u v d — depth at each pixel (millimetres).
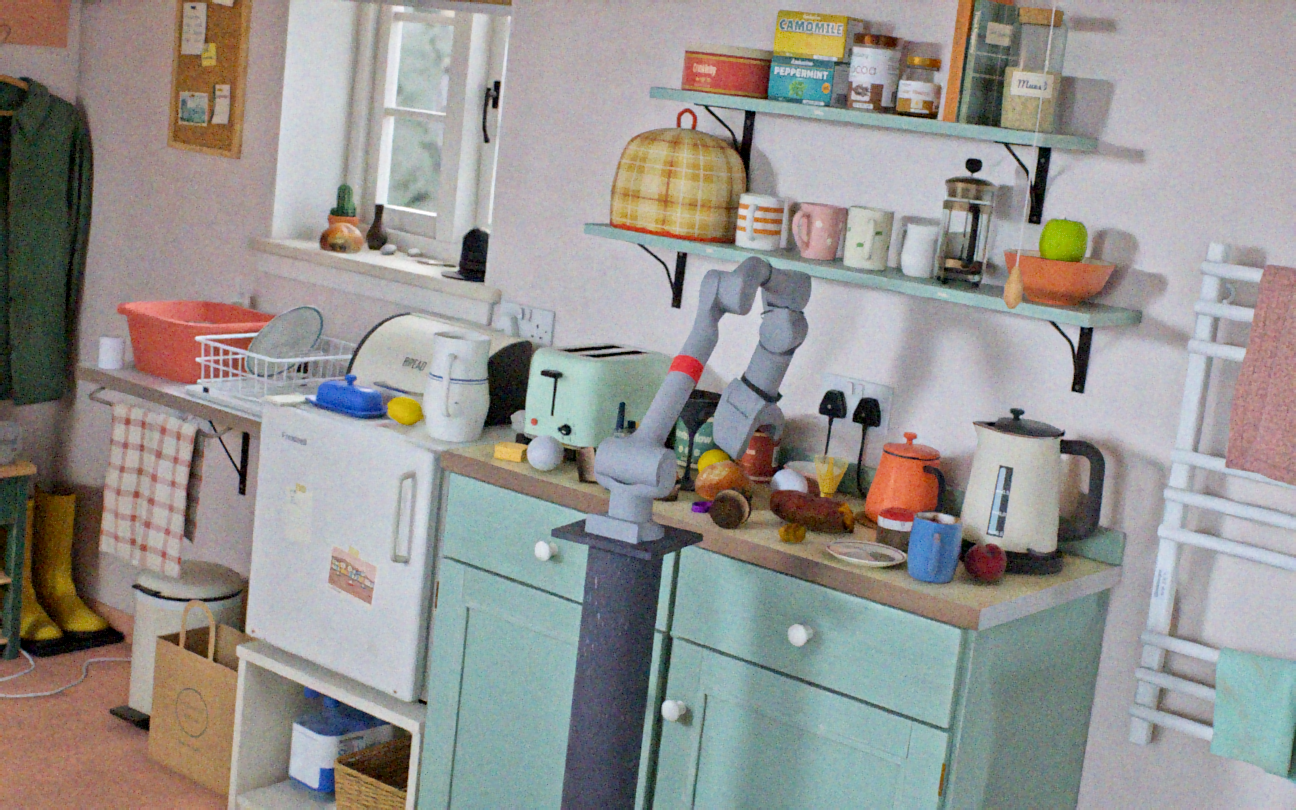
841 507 3080
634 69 3699
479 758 3412
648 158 3449
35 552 4913
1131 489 3097
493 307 3980
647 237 3453
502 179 3940
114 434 3999
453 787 3459
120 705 4413
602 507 3178
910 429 3355
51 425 4999
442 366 3514
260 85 4407
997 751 2904
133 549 4001
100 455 4899
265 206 4423
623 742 2796
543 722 3306
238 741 3835
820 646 2915
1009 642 2863
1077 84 3112
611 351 3521
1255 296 2946
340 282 4251
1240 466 2870
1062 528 3026
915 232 3198
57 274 4804
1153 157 3037
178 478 3882
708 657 3055
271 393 3945
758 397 3192
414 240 4428
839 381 3432
